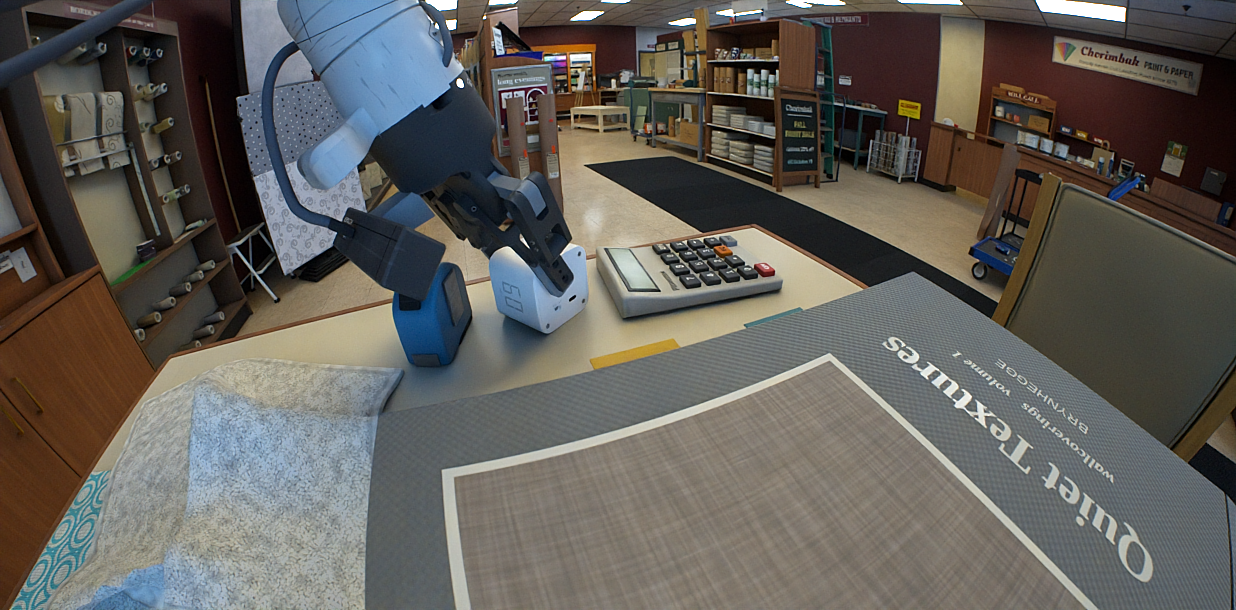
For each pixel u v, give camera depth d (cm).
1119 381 23.1
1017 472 10.0
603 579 9.9
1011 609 5.4
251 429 15.1
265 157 161.1
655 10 803.3
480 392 24.6
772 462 13.6
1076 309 30.9
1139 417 19.1
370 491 12.2
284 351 27.5
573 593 9.4
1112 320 24.9
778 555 10.1
